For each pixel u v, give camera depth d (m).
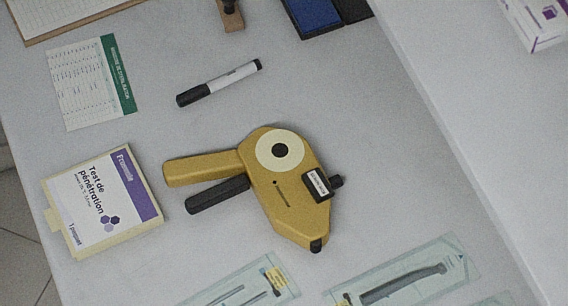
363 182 1.509
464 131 0.969
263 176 1.470
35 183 1.506
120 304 1.416
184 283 1.431
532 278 0.901
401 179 1.512
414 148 1.537
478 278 1.436
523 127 0.971
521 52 1.013
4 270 2.413
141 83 1.591
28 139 1.542
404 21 1.031
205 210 1.486
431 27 1.027
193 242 1.461
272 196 1.455
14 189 2.516
